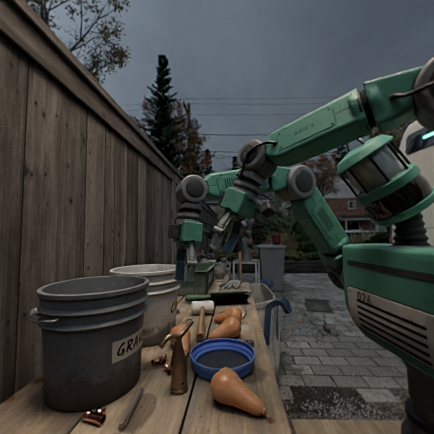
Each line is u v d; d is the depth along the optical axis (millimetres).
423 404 520
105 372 522
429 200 503
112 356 531
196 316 1090
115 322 530
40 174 737
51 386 512
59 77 803
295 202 776
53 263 782
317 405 1660
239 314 961
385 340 558
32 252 702
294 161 516
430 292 441
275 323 1857
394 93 380
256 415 481
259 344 803
